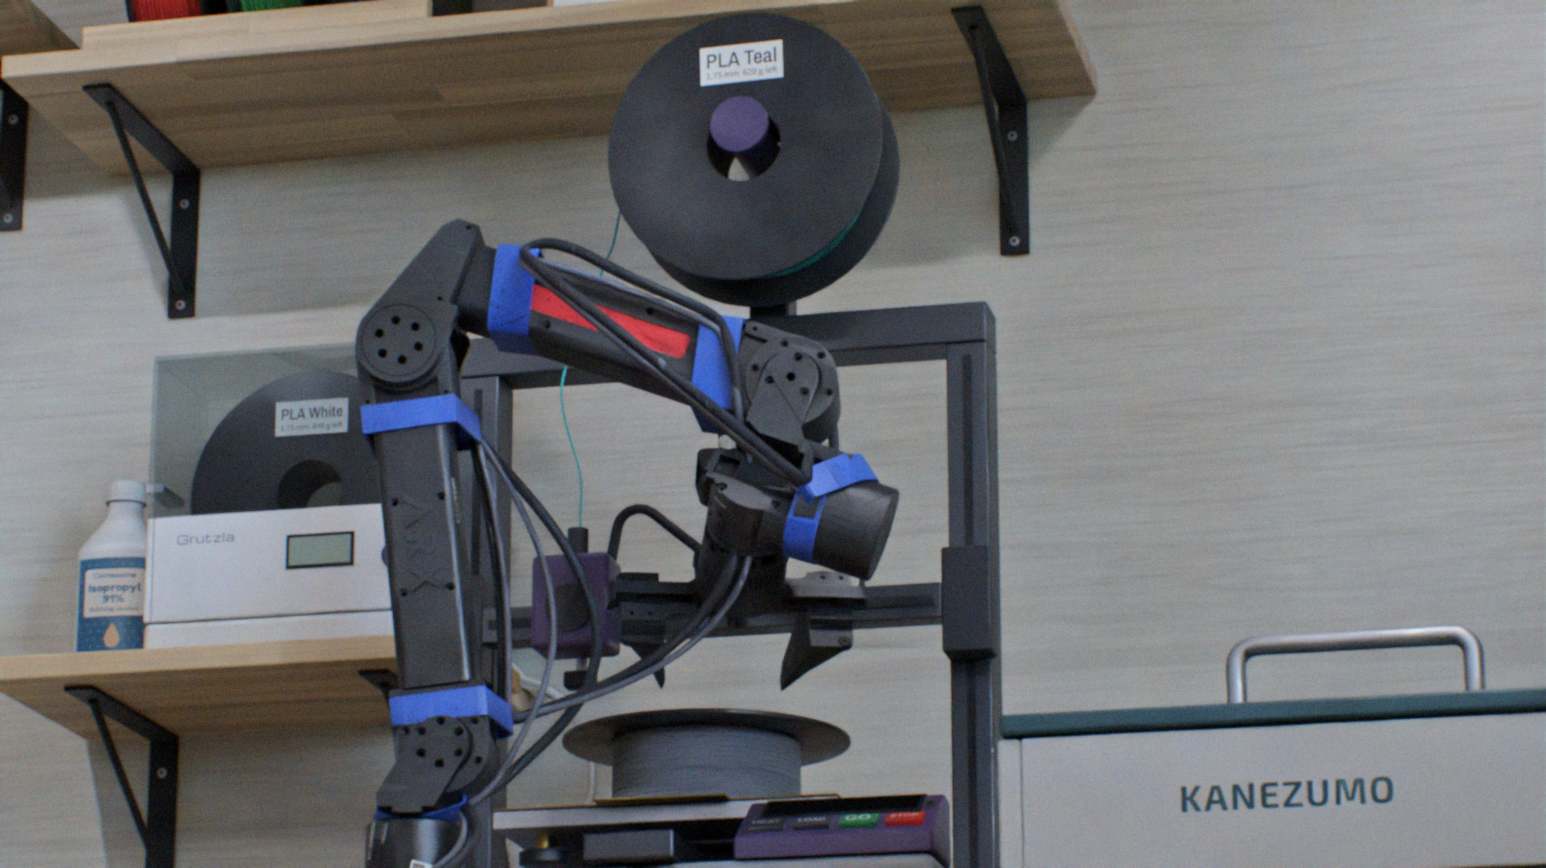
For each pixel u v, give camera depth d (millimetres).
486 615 3001
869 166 2979
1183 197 3391
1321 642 2511
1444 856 2437
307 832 3415
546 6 3569
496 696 2686
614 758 2913
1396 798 2453
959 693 2936
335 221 3559
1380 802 2454
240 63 3365
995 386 3026
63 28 3671
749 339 2722
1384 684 3245
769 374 2699
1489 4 3377
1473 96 3359
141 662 3249
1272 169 3381
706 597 2757
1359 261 3343
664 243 2999
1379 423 3303
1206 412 3338
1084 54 3369
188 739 3461
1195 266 3373
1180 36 3430
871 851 2682
